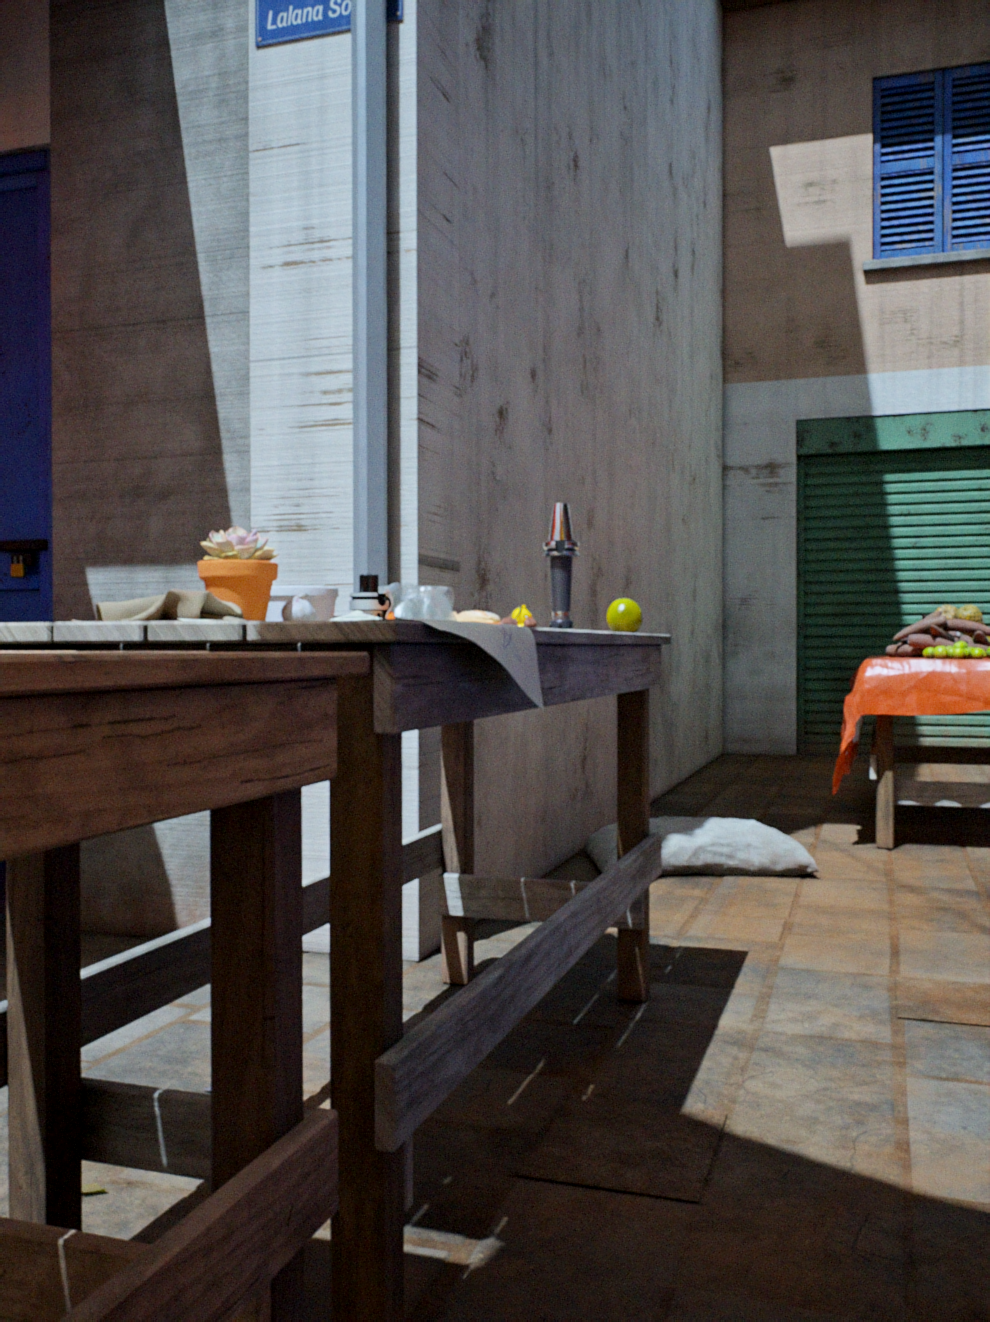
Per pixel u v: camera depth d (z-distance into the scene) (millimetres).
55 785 663
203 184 2945
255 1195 876
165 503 2989
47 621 3166
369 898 1156
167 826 2997
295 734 936
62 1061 1300
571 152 4155
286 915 967
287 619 1636
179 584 2979
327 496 2845
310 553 2861
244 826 949
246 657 832
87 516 3065
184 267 2965
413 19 2761
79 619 3076
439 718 1242
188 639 1158
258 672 848
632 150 5180
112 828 712
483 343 3235
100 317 3046
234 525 2927
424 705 1201
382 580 2733
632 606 2415
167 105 2976
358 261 2714
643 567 5433
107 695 708
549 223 3880
